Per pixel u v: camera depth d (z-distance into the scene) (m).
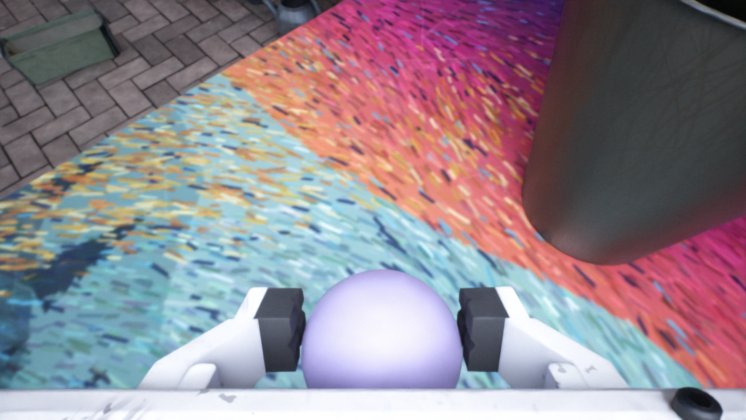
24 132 1.550
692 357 0.406
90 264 0.472
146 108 1.599
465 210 0.497
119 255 0.477
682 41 0.230
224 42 1.786
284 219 0.496
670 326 0.421
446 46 0.648
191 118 0.583
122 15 1.901
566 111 0.340
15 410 0.065
